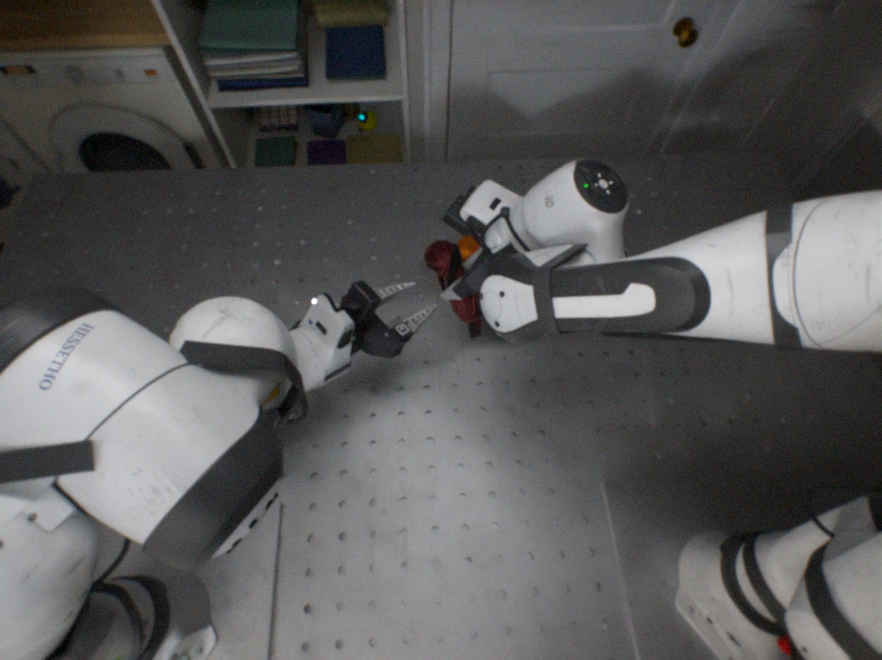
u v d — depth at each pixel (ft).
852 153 6.008
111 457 0.968
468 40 4.537
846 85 5.444
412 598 2.597
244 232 3.642
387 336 2.467
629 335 1.718
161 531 0.987
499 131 5.543
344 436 2.975
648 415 3.078
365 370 3.171
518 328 1.701
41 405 0.957
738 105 5.551
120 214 3.701
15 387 0.959
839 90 5.518
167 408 1.029
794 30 4.837
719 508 2.800
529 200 1.901
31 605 0.948
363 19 5.600
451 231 3.689
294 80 5.187
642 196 3.886
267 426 1.196
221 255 3.545
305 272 3.496
